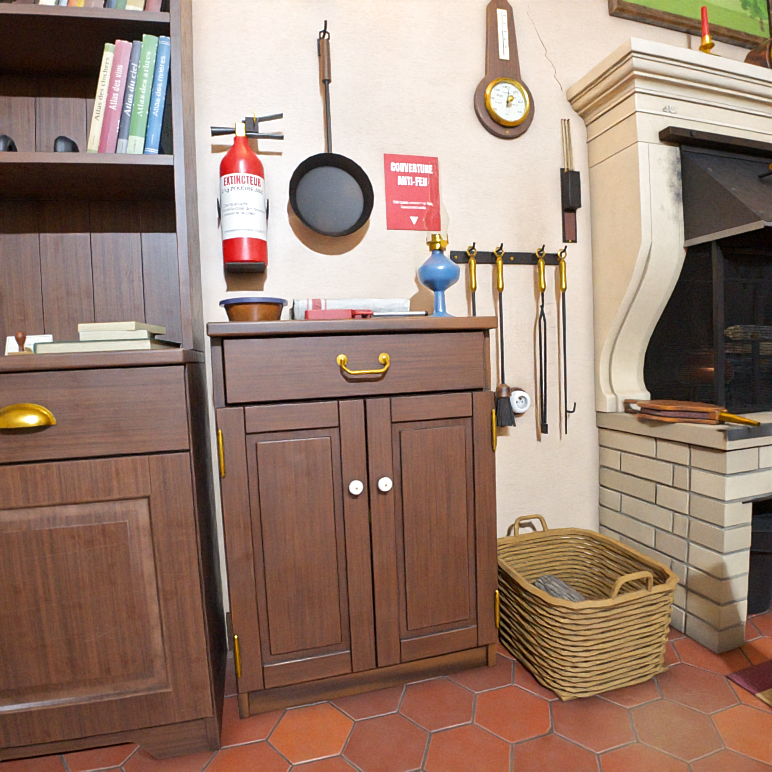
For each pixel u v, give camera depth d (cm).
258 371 97.4
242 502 97.9
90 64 106.8
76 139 112.2
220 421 96.0
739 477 113.1
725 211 122.0
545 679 107.5
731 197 119.9
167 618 87.7
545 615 104.4
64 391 81.6
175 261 119.7
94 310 115.7
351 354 102.2
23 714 81.8
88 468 83.2
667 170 132.5
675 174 133.3
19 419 77.7
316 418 101.0
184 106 99.0
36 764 88.4
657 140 131.2
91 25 93.8
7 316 110.4
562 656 103.2
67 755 91.1
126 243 116.5
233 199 113.1
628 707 100.1
